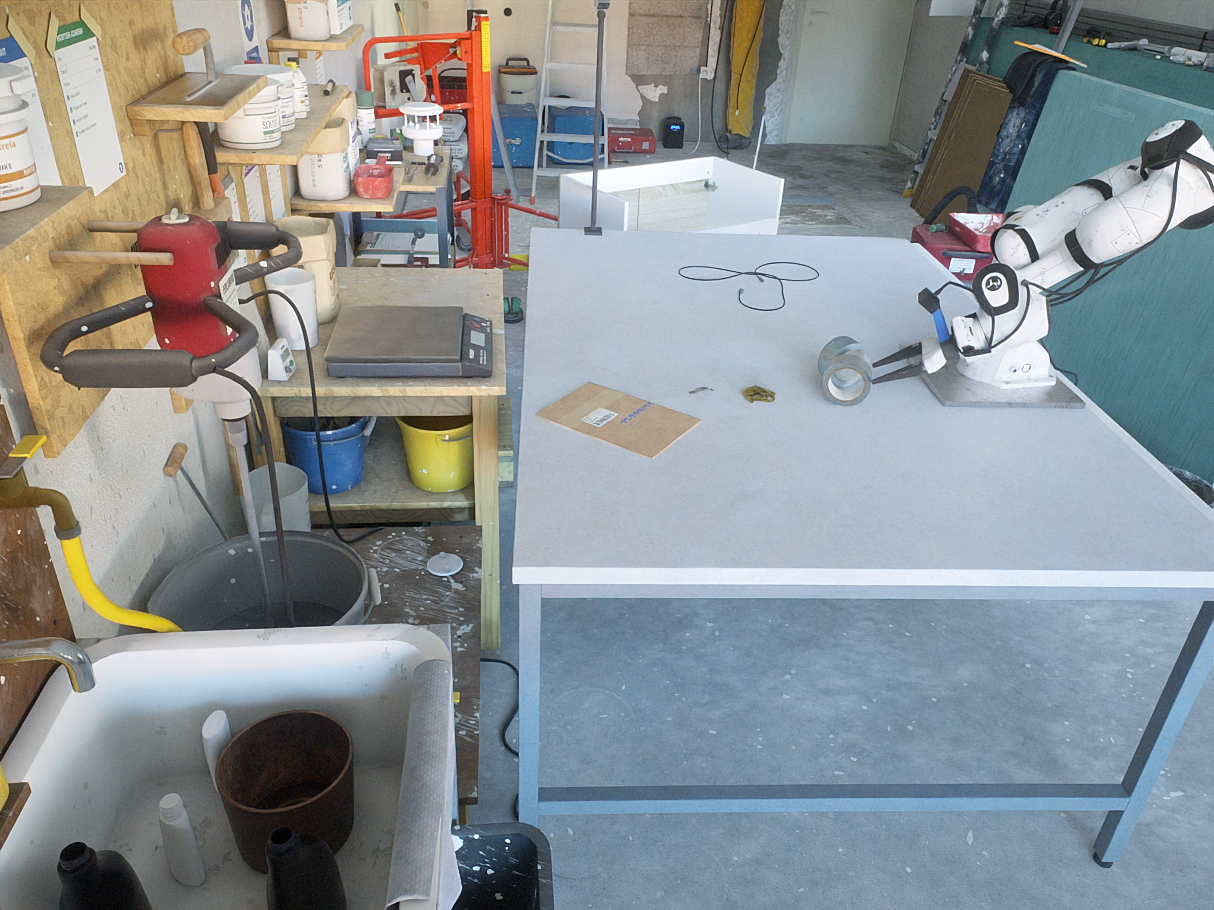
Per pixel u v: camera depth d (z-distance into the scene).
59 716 1.142
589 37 7.756
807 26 7.898
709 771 2.228
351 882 1.203
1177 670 1.811
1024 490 1.855
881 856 2.053
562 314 2.537
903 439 2.014
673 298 2.681
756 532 1.684
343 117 2.753
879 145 8.460
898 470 1.899
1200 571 1.648
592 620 2.676
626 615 2.701
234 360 1.118
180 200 1.669
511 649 2.557
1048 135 4.100
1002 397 2.181
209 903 1.171
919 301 1.965
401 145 3.417
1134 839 2.130
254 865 1.205
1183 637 2.744
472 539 2.220
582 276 2.804
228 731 1.259
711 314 2.588
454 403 2.187
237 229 1.486
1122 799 1.951
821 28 7.918
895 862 2.042
